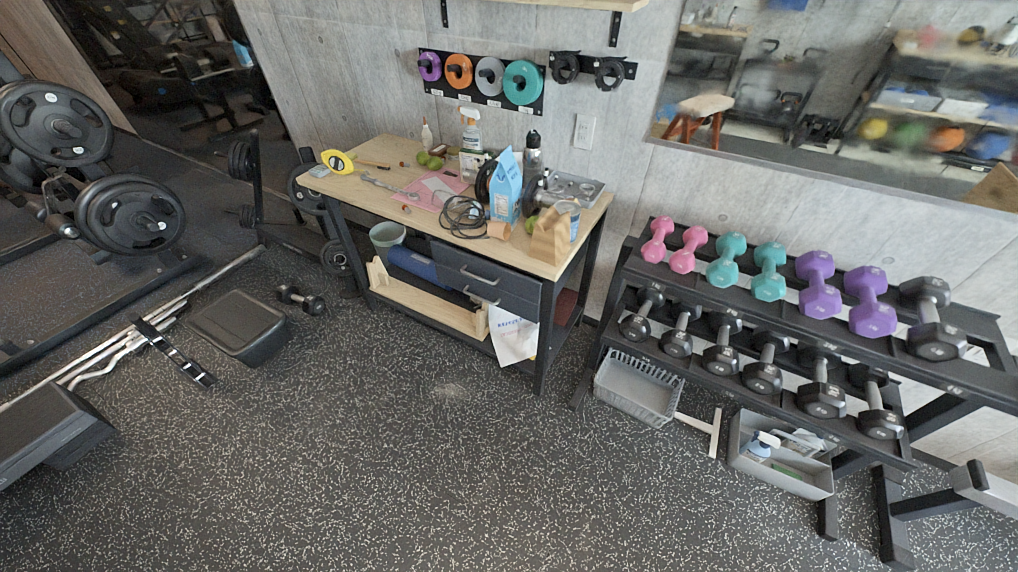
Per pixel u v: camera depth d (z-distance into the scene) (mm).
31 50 3747
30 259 2401
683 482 1418
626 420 1597
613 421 1594
